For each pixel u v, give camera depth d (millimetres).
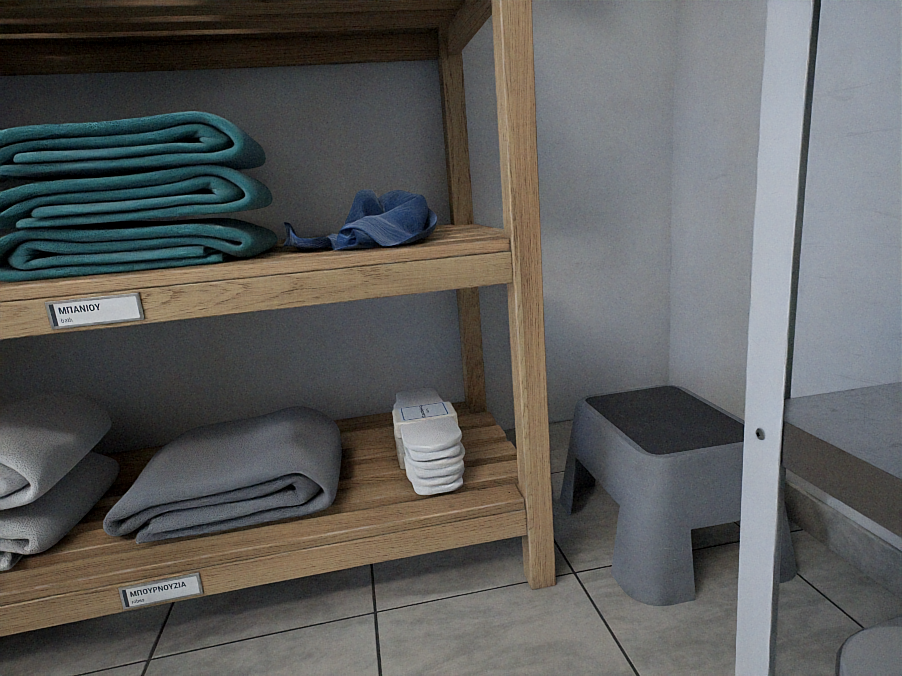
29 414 932
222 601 965
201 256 776
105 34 989
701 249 1224
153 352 1180
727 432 922
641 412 1025
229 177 757
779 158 370
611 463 952
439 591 942
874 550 886
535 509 892
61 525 878
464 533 883
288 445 937
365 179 1178
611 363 1377
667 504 858
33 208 725
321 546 846
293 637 872
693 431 935
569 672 770
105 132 719
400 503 908
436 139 1185
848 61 836
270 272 745
